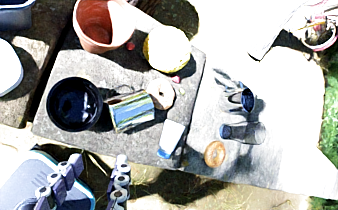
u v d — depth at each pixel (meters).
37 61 0.374
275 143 0.970
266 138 0.910
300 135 1.191
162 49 0.454
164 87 0.536
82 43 0.391
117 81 0.485
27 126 0.917
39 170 0.771
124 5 0.368
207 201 1.706
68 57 0.412
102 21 0.422
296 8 1.448
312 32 3.368
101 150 0.472
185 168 0.627
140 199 1.330
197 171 0.656
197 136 0.647
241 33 1.891
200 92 0.665
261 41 1.774
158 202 1.412
